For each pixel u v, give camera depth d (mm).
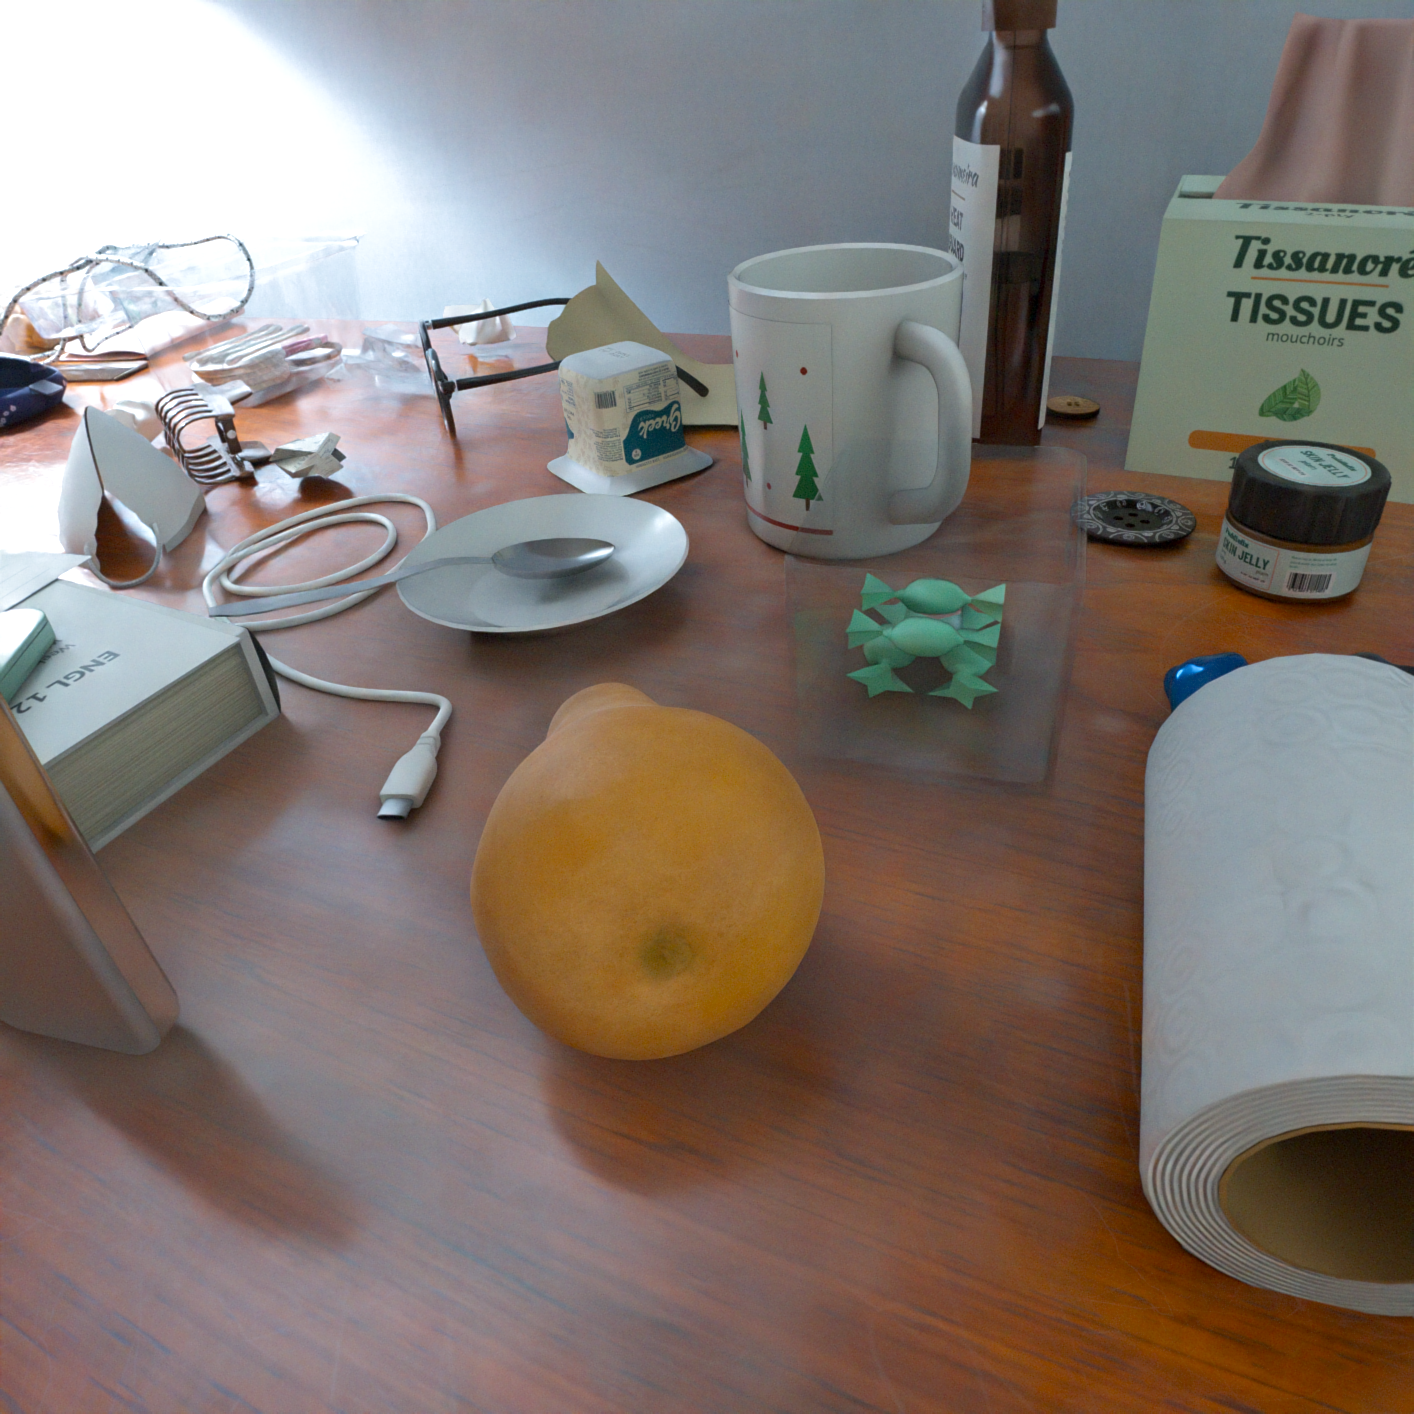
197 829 270
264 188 836
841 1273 163
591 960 167
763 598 350
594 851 166
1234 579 330
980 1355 151
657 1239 170
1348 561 309
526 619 343
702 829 168
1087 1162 175
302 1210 179
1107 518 376
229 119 811
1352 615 313
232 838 266
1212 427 392
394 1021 213
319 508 441
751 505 380
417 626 353
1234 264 357
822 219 655
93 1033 205
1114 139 557
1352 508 297
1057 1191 171
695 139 661
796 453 346
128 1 786
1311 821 157
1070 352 634
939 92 583
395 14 698
